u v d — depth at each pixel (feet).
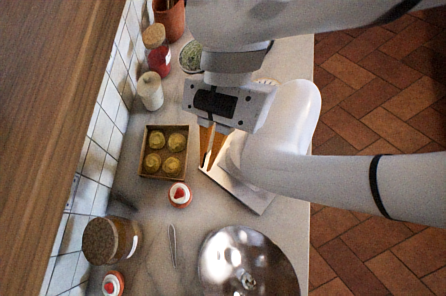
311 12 0.379
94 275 1.975
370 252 3.125
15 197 0.332
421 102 3.383
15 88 0.443
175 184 1.702
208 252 1.362
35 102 0.392
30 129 0.372
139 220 1.944
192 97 0.907
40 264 0.348
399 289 2.897
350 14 0.358
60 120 0.349
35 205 0.320
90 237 1.336
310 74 1.679
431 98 3.345
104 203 2.069
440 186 0.397
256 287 1.193
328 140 3.782
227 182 1.662
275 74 1.803
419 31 3.679
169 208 1.853
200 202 1.751
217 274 1.296
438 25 3.587
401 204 0.463
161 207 1.889
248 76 0.707
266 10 0.423
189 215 1.759
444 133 3.164
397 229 3.076
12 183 0.347
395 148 3.353
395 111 3.491
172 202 1.701
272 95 0.683
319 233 3.443
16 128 0.393
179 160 1.938
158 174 1.989
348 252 3.226
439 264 2.811
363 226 3.243
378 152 3.428
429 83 3.410
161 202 1.903
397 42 3.770
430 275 2.817
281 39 1.875
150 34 1.942
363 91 3.770
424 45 3.587
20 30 0.526
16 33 0.531
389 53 3.772
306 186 0.651
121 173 2.196
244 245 1.281
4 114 0.430
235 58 0.642
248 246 1.271
